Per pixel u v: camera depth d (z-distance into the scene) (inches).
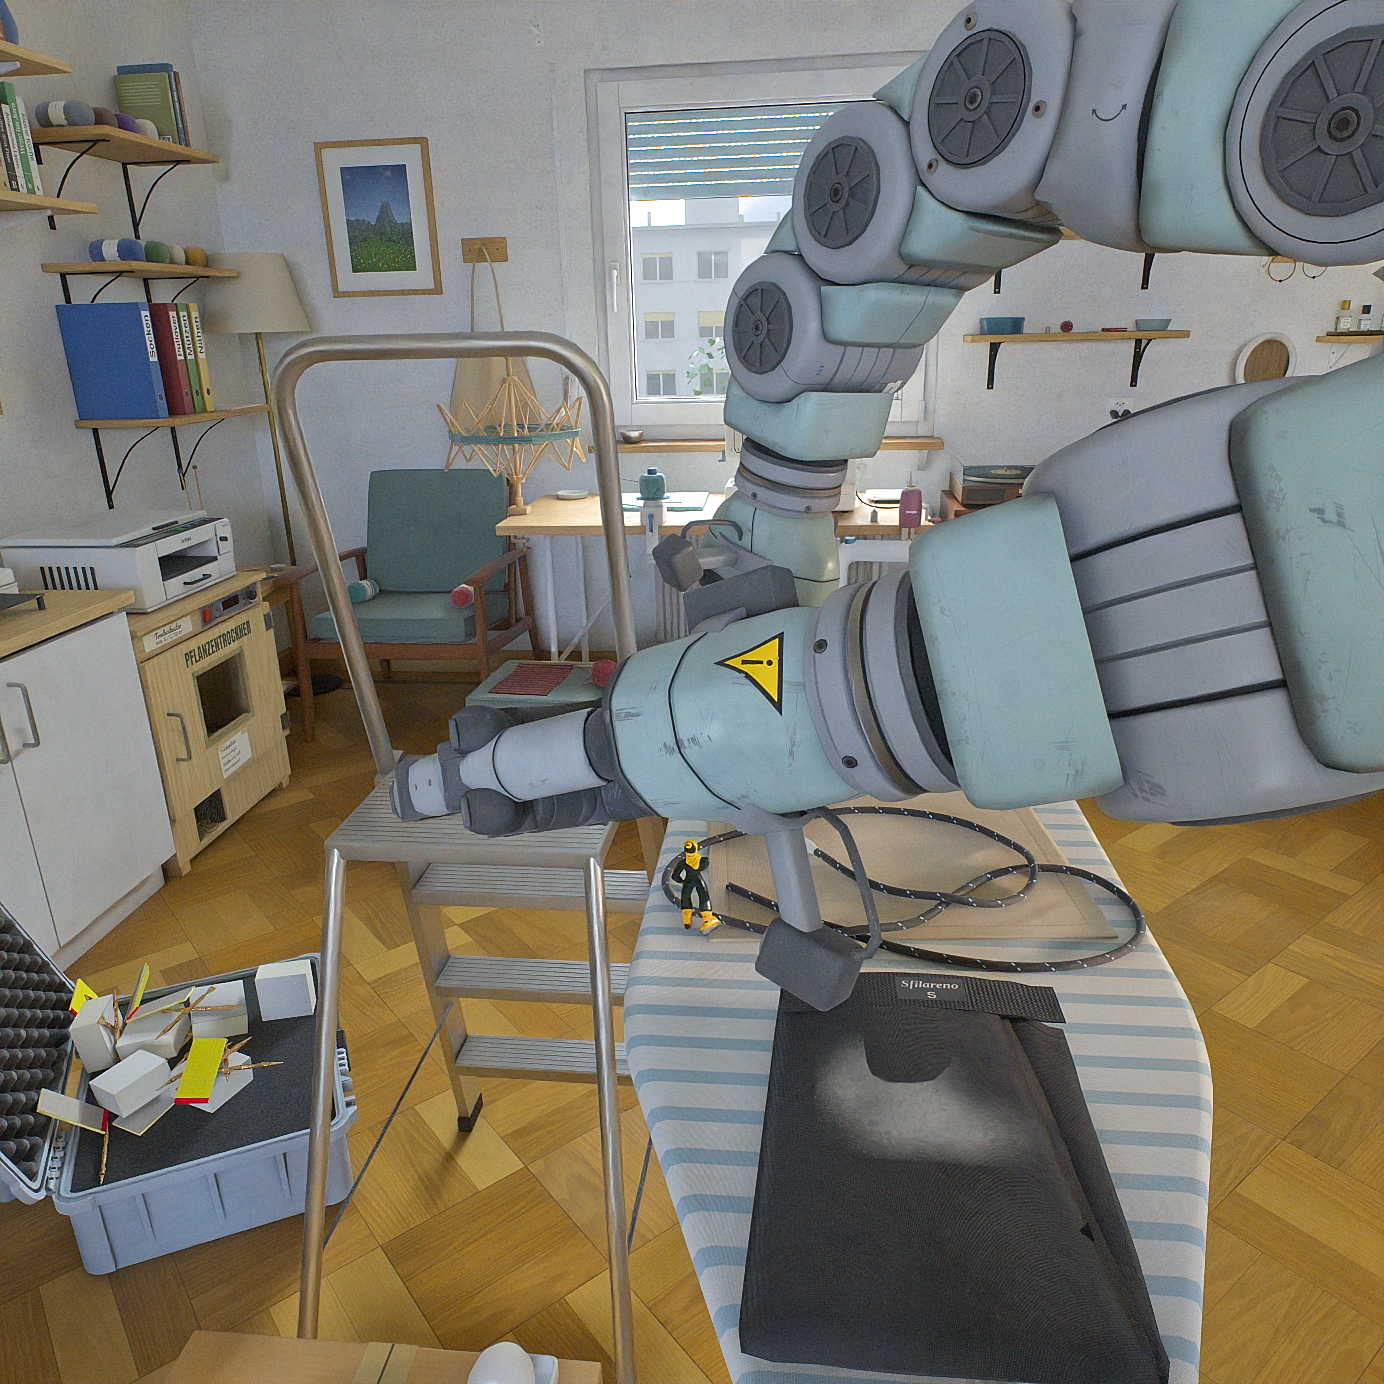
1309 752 7.98
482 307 148.04
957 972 27.00
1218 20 13.06
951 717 9.46
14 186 97.51
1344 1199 64.02
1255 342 132.35
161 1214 61.06
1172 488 8.30
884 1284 17.13
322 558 45.26
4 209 102.29
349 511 160.64
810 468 21.83
